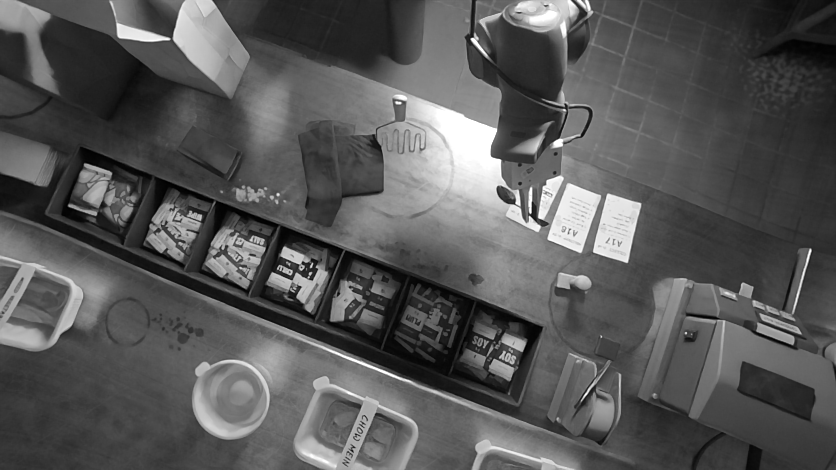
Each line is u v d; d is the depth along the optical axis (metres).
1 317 0.702
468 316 0.861
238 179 0.952
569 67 1.943
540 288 0.927
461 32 1.946
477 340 0.869
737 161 1.895
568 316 0.920
